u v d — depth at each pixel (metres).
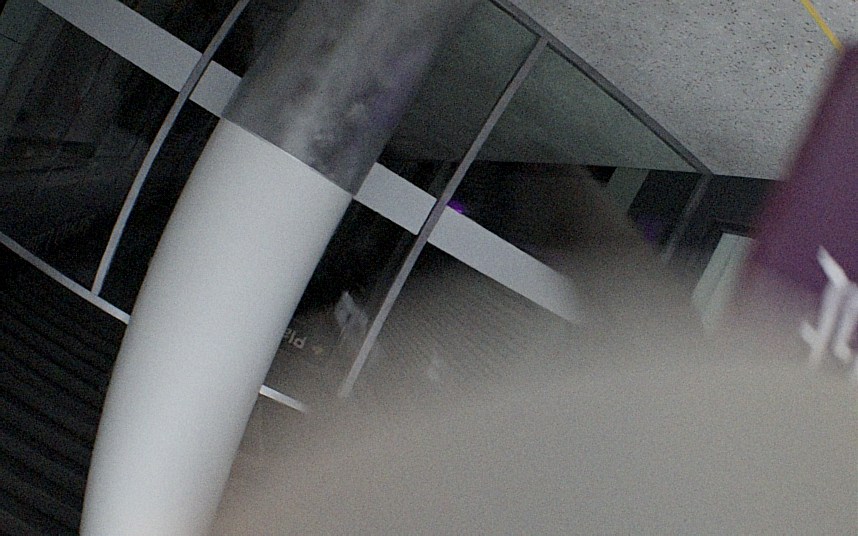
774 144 2.817
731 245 3.628
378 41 1.516
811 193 0.173
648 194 4.085
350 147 1.586
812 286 0.182
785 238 0.170
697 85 2.662
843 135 0.177
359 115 1.564
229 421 1.549
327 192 1.591
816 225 0.177
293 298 1.662
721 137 3.081
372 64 1.528
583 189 0.051
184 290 1.368
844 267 0.190
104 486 1.295
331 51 1.450
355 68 1.498
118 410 1.324
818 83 2.098
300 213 1.534
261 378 1.669
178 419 1.388
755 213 3.223
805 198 0.172
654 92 2.976
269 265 1.505
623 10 2.329
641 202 4.103
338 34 1.450
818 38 1.831
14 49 1.656
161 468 1.365
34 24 1.747
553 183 0.053
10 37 1.548
